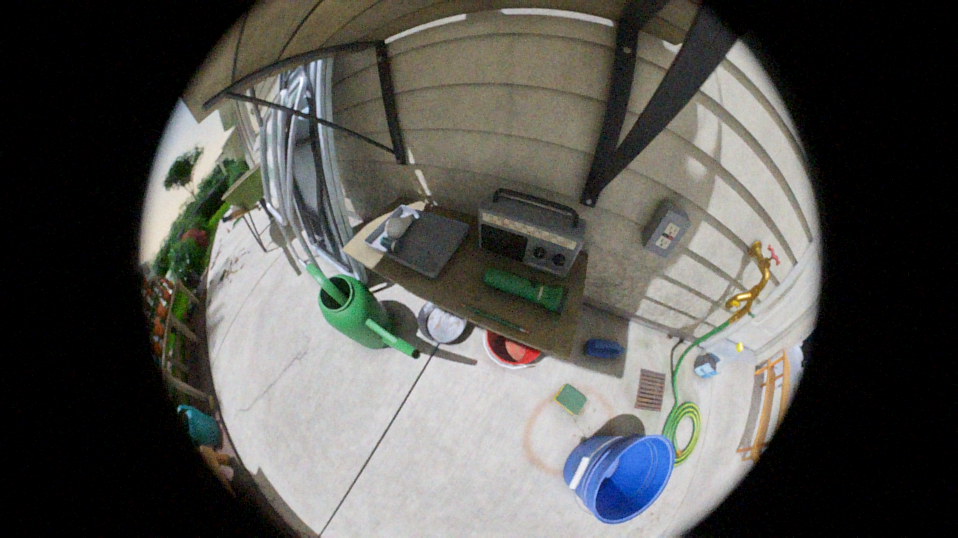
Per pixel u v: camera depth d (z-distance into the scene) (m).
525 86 0.282
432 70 0.305
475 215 0.611
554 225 0.368
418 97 0.377
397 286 0.759
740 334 0.342
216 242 1.162
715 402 0.262
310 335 0.589
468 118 0.378
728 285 0.265
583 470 0.227
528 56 0.227
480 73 0.284
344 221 0.546
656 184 0.286
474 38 0.226
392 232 0.490
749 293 0.148
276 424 0.291
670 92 0.054
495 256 0.488
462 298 0.415
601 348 0.539
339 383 0.489
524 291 0.379
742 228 0.167
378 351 0.584
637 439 0.208
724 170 0.151
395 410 0.460
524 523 0.193
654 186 0.292
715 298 0.316
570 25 0.142
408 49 0.264
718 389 0.294
